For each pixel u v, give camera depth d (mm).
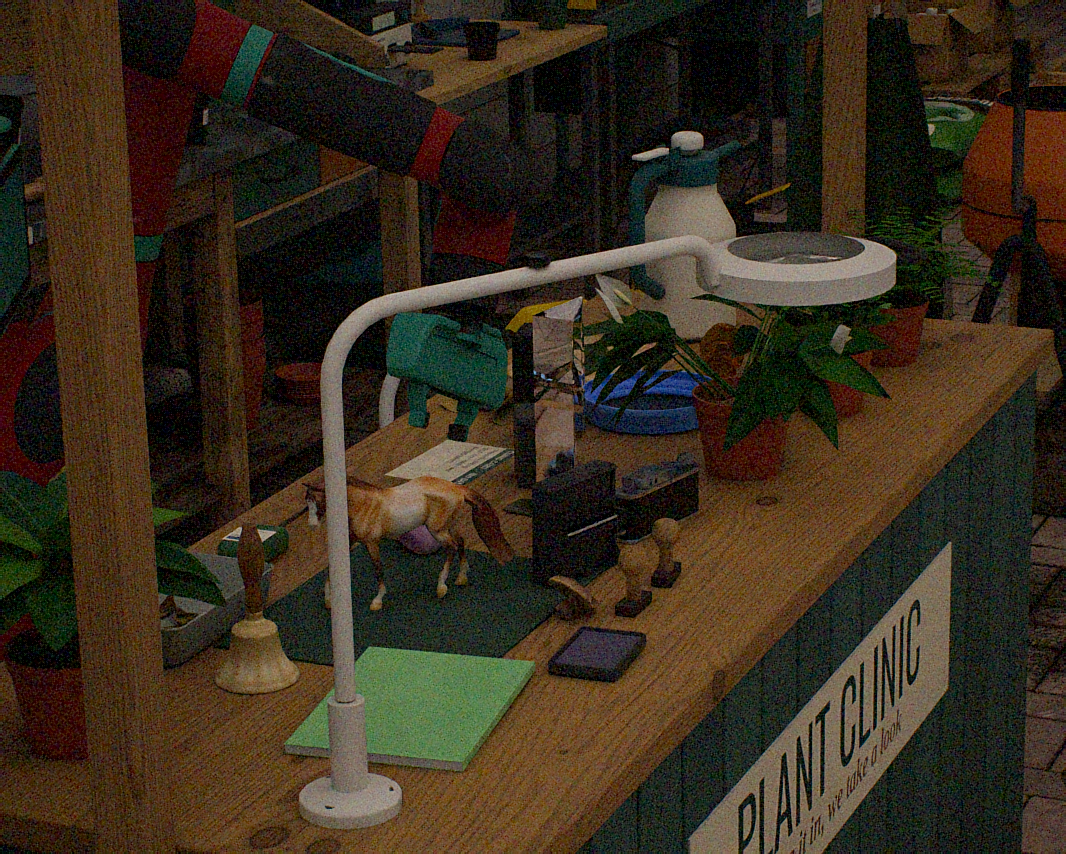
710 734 2674
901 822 3353
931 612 3368
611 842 2458
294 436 5804
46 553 2400
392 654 2654
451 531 2839
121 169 2113
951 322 3804
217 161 5229
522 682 2590
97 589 2192
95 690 2222
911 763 3368
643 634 2688
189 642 2673
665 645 2696
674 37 8624
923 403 3444
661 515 3004
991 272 4950
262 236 6942
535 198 8464
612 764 2432
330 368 2238
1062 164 4969
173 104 3047
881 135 3899
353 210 7222
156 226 3088
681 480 3023
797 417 3401
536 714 2542
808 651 2937
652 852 2558
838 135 3814
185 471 5617
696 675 2622
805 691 2941
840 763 3077
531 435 3148
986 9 10161
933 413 3403
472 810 2349
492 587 2852
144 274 3103
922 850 3459
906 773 3351
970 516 3509
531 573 2889
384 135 2865
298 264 6674
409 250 6102
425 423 2979
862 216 3651
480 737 2469
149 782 2245
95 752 2240
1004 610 3727
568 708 2553
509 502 3118
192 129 5286
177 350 6459
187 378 6035
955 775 3574
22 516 2471
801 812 2961
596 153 7124
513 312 7421
